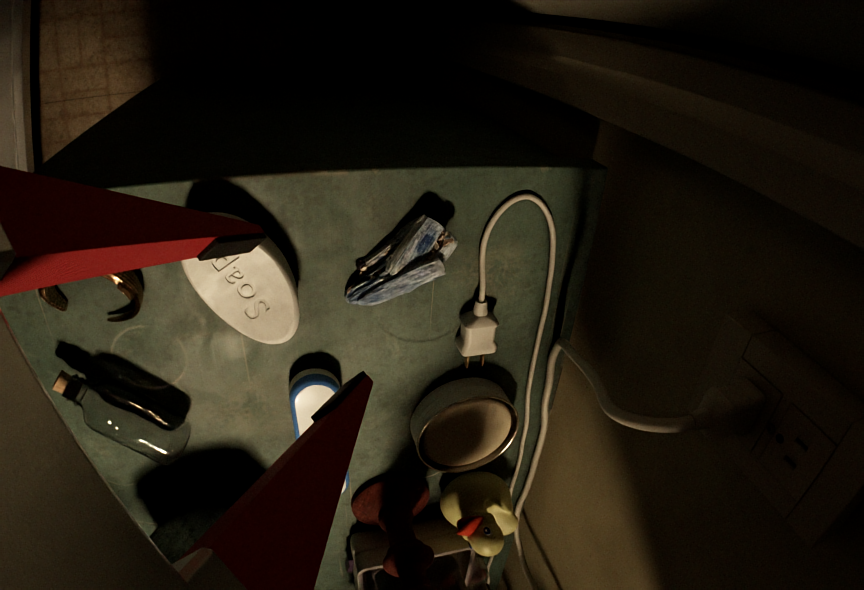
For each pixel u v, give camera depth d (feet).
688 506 1.053
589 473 1.469
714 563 0.963
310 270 1.097
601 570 1.414
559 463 1.648
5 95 2.310
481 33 1.821
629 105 1.067
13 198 0.265
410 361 1.305
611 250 1.293
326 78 2.462
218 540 0.263
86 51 2.737
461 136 1.482
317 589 1.755
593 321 1.403
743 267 0.880
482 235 1.177
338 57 3.293
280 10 3.019
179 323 1.064
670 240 1.074
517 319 1.337
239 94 1.997
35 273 0.278
